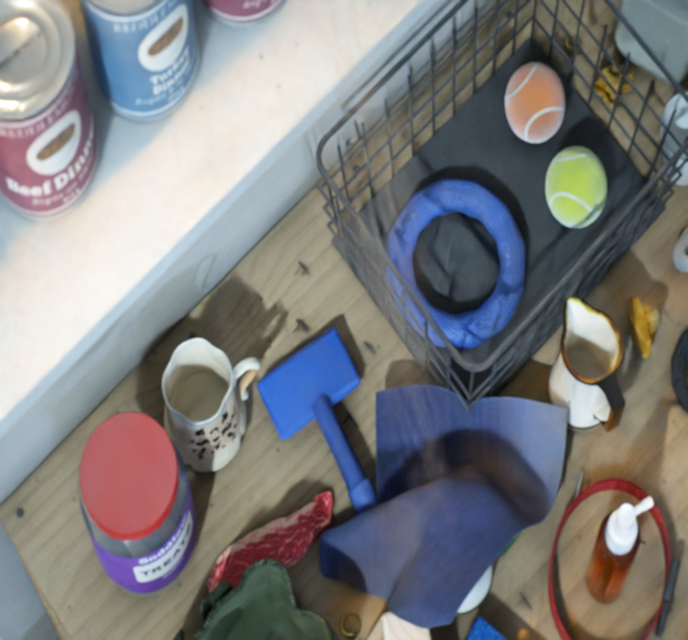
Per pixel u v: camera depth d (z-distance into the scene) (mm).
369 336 1699
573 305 1601
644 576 1614
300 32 1163
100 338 1598
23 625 1877
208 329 1704
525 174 1751
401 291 1681
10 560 1745
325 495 1635
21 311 1097
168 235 1114
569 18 1818
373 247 1726
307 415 1647
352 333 1701
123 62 1086
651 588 1610
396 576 1569
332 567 1607
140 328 1651
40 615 1897
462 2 1651
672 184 1681
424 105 1713
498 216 1704
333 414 1641
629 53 1664
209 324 1706
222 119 1142
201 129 1139
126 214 1119
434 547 1514
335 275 1722
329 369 1662
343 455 1625
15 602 1821
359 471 1621
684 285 1713
